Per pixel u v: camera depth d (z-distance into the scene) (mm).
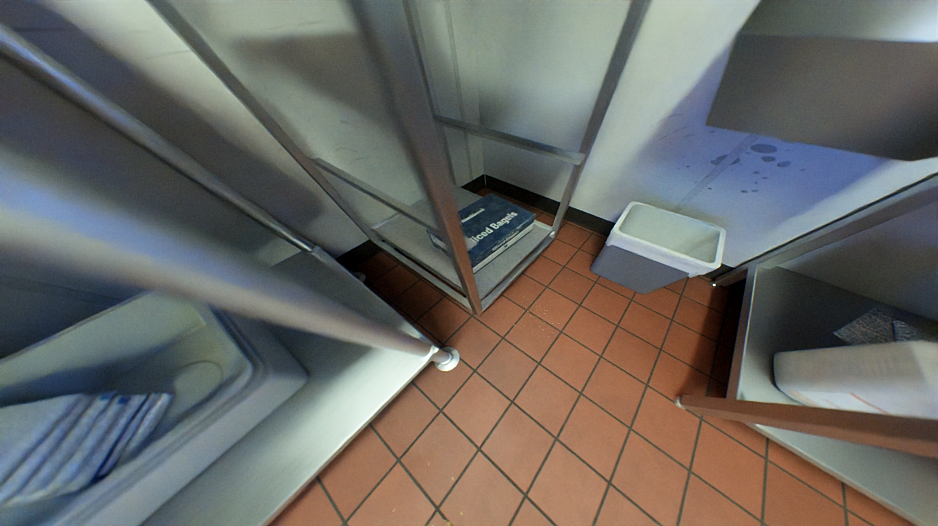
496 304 826
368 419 414
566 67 666
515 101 839
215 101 441
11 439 269
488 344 730
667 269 669
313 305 179
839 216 558
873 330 562
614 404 620
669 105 593
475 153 1111
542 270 928
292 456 379
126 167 410
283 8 438
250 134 502
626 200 869
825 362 427
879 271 589
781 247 680
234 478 362
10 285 391
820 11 233
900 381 335
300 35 473
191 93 416
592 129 487
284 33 456
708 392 637
